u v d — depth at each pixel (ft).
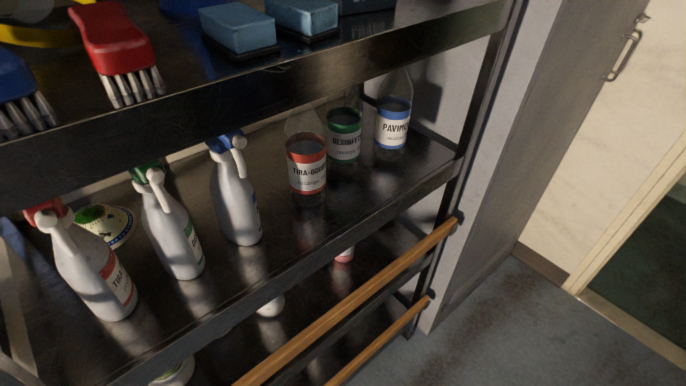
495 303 5.378
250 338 3.021
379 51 1.552
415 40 1.674
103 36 1.138
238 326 3.095
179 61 1.424
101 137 0.993
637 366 4.757
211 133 1.216
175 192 2.537
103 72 1.136
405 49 1.660
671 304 5.464
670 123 3.743
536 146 3.465
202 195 2.524
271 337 3.033
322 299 3.313
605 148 4.307
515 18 2.179
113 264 1.683
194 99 1.113
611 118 4.126
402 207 2.567
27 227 2.258
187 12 1.784
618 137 4.155
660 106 3.745
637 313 5.333
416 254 3.061
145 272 2.044
